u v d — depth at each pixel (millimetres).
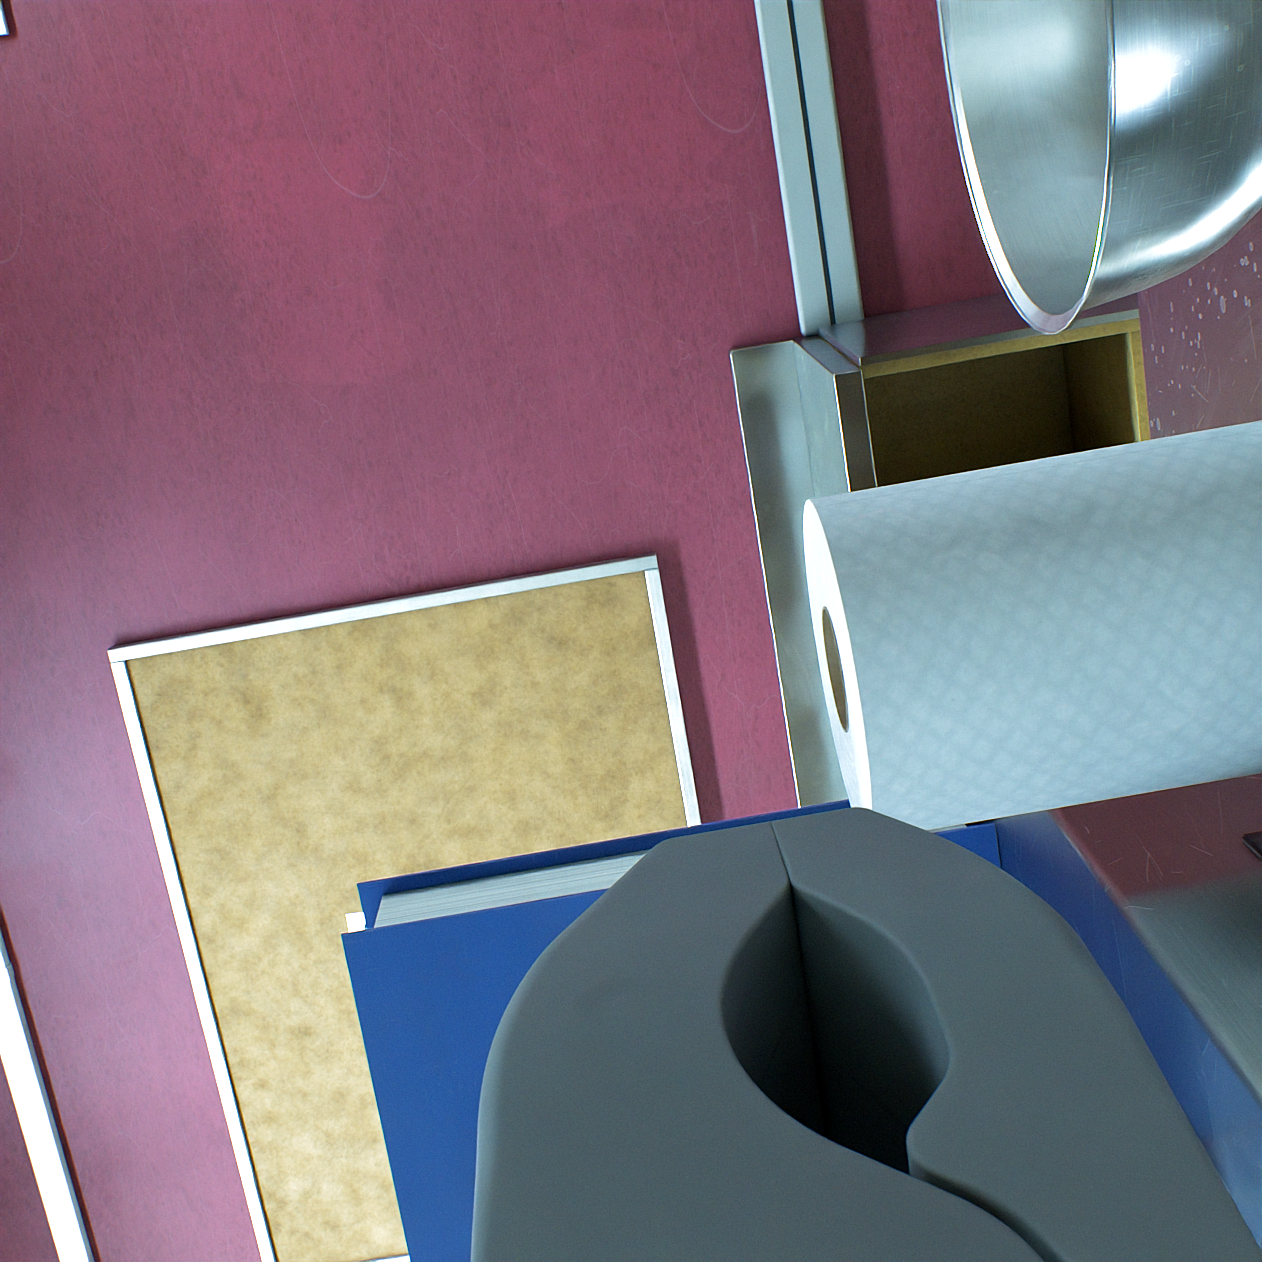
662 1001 179
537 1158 159
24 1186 3125
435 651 2877
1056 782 602
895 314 2729
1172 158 611
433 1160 873
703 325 2768
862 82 2681
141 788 2941
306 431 2795
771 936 197
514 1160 159
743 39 2660
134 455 2798
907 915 188
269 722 2901
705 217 2726
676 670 2911
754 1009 192
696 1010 176
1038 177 802
